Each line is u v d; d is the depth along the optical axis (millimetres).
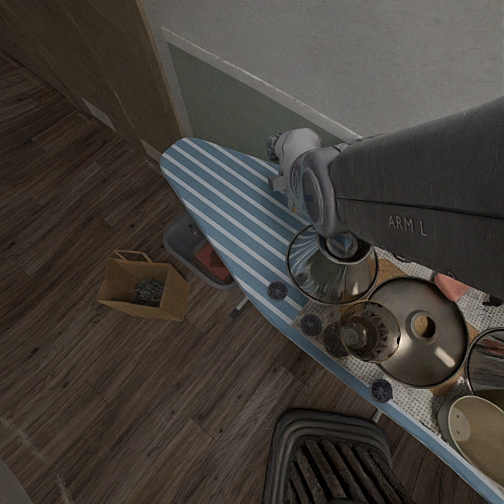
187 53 786
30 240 1566
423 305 557
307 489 833
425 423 508
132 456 1203
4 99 1932
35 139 1829
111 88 1345
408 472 1198
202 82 847
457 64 418
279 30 556
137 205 1656
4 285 1470
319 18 490
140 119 1428
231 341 1387
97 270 1508
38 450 1219
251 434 1243
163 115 1200
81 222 1611
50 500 1170
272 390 1311
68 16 1107
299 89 640
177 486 1167
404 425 510
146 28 797
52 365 1331
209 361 1352
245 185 692
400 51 448
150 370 1334
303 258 559
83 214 1630
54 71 1702
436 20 403
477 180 78
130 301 1380
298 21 517
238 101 810
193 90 909
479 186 78
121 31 945
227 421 1261
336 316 578
